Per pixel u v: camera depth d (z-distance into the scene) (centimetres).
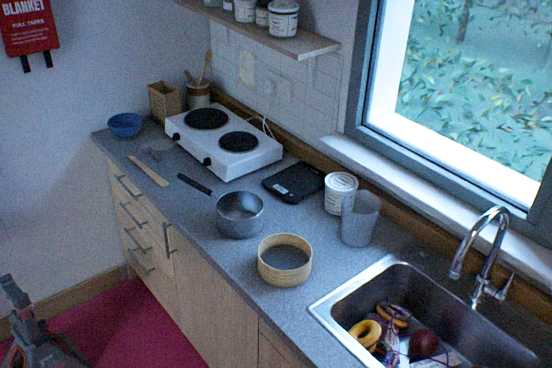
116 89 210.2
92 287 250.3
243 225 155.0
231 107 225.9
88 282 247.2
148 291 257.8
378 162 163.3
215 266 151.4
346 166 182.0
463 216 141.1
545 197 125.8
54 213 219.3
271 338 146.7
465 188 144.3
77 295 246.7
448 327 145.2
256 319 150.6
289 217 167.7
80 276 244.6
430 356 144.0
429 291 147.1
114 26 197.1
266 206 172.4
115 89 209.9
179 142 202.3
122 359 224.7
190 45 222.7
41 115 195.4
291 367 142.6
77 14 186.2
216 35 221.5
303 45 160.9
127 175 190.5
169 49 217.0
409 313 156.2
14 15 169.6
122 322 241.4
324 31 168.0
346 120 174.5
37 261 225.3
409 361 142.4
